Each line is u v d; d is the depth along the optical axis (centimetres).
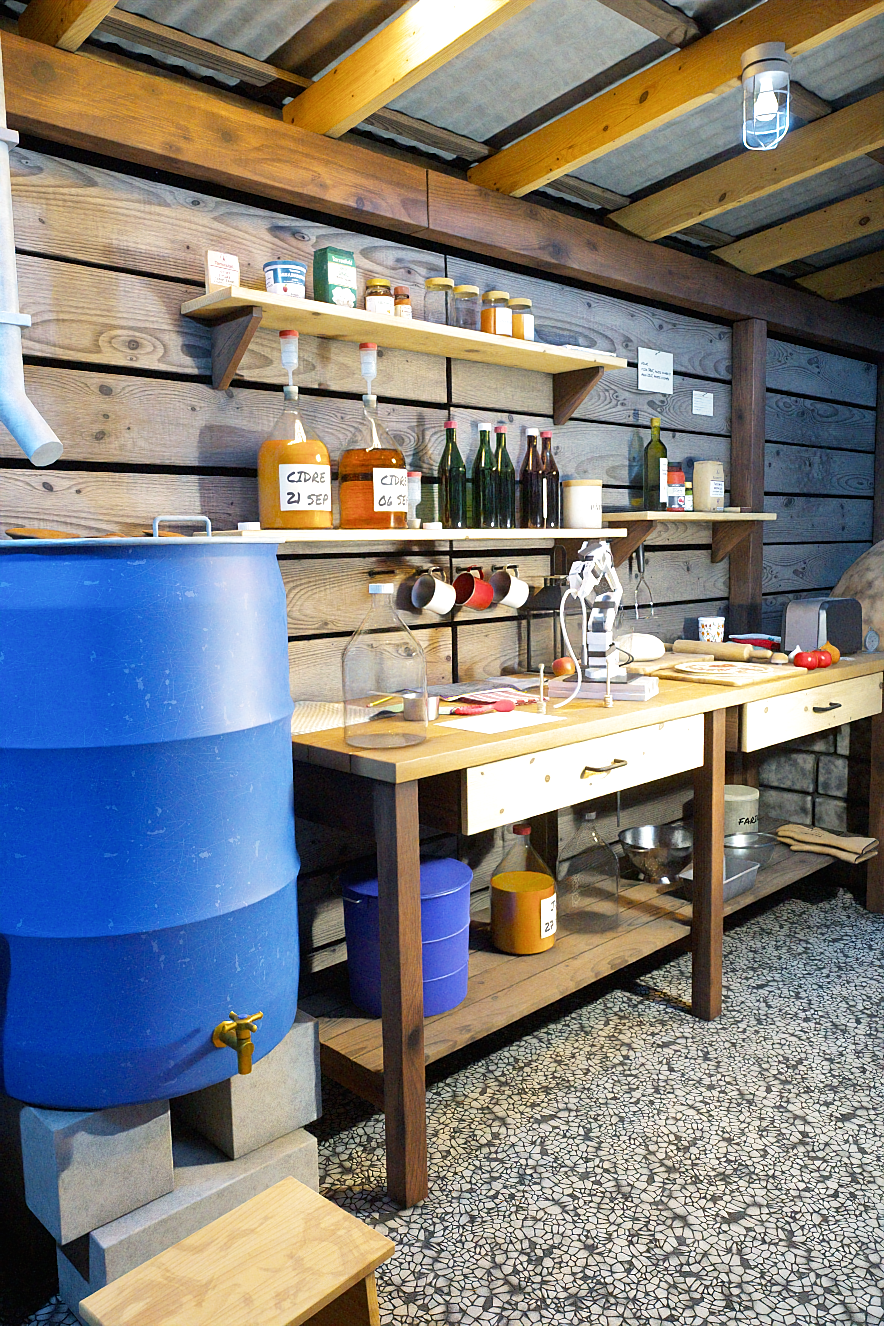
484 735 196.8
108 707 145.6
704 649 313.4
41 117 180.3
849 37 234.2
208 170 205.0
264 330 224.9
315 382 235.4
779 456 386.0
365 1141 209.8
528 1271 171.3
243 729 157.3
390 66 206.0
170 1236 159.5
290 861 173.9
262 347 224.9
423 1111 188.4
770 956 298.7
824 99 262.9
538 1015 264.3
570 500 287.9
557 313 292.2
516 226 265.7
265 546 164.3
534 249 271.2
